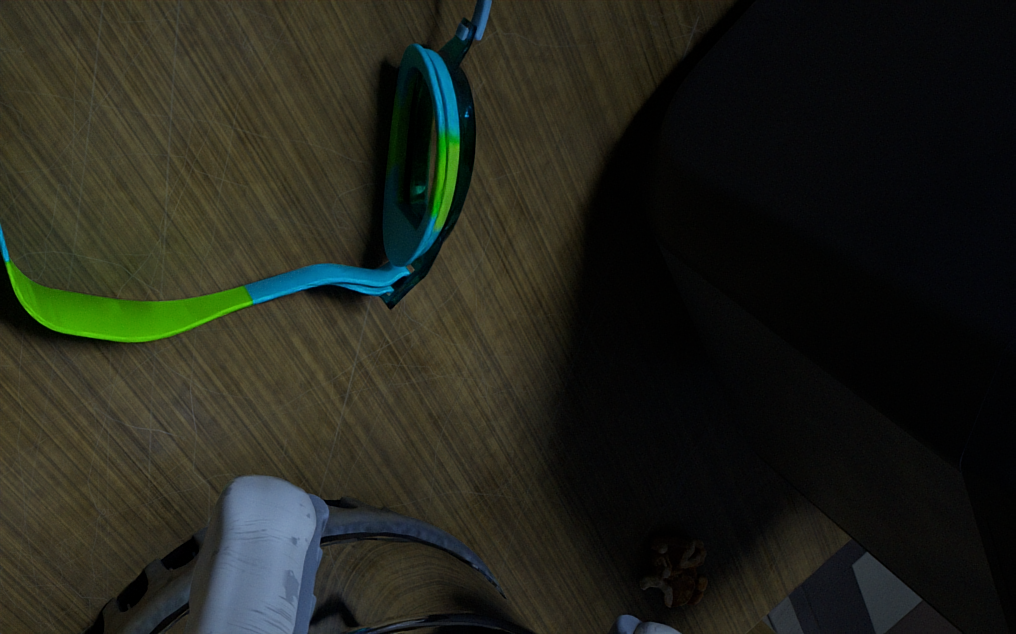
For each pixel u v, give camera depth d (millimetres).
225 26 351
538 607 530
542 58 395
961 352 311
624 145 424
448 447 464
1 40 331
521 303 442
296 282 380
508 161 410
